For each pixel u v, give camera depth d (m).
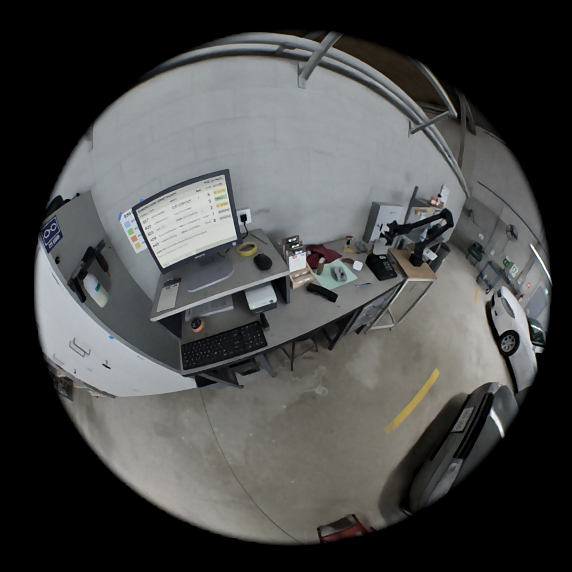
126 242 0.469
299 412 1.065
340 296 0.823
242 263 0.641
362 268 0.990
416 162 0.858
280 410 1.078
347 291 0.848
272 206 0.807
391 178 0.947
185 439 0.693
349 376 1.287
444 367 1.119
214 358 0.558
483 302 1.735
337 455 0.723
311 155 0.647
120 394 0.652
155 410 0.808
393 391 1.103
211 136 0.382
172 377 0.796
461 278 2.333
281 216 0.880
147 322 0.669
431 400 0.891
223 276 0.563
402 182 1.018
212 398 1.092
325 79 0.234
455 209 2.314
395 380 1.182
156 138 0.234
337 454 0.731
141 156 0.249
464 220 2.883
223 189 0.389
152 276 0.700
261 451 0.770
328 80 0.240
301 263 0.856
